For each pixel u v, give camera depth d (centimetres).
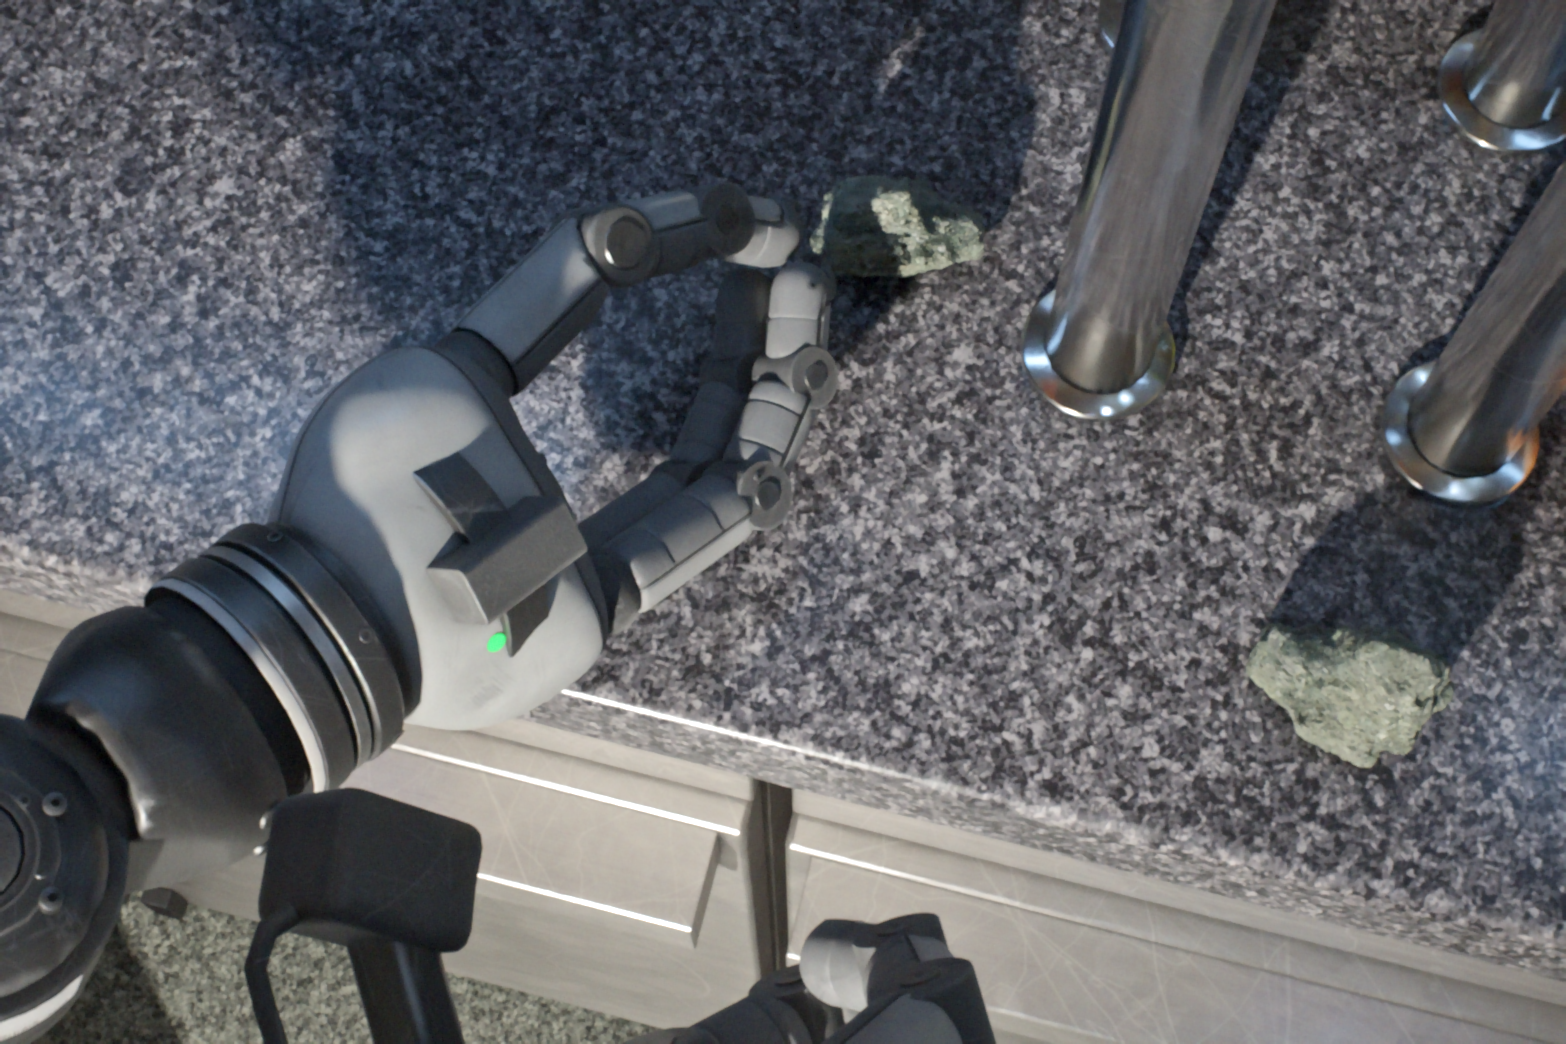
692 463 55.7
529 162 61.7
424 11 63.6
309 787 47.3
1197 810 54.6
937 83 62.6
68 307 60.1
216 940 143.4
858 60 62.9
